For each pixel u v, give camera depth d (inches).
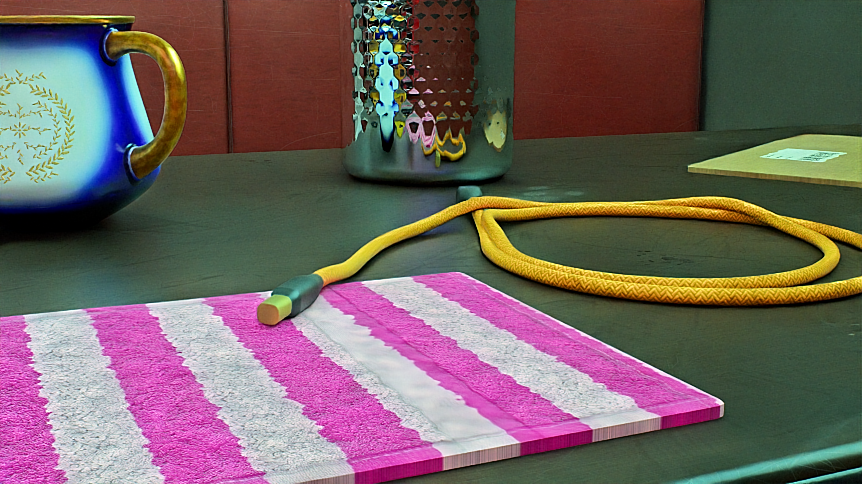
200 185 28.55
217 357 13.48
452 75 27.54
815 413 12.00
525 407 11.76
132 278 18.25
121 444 10.69
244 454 10.46
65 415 11.47
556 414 11.55
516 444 10.77
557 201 26.13
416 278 17.64
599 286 17.01
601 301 16.82
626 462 10.67
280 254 20.15
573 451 10.95
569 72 58.98
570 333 14.55
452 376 12.78
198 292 17.32
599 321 15.70
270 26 51.88
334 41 53.28
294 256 19.98
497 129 28.64
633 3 60.03
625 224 23.19
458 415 11.52
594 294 17.18
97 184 21.18
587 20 58.90
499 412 11.61
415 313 15.53
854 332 15.14
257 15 51.56
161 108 50.50
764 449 10.99
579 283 17.22
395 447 10.65
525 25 57.38
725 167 31.09
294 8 52.26
